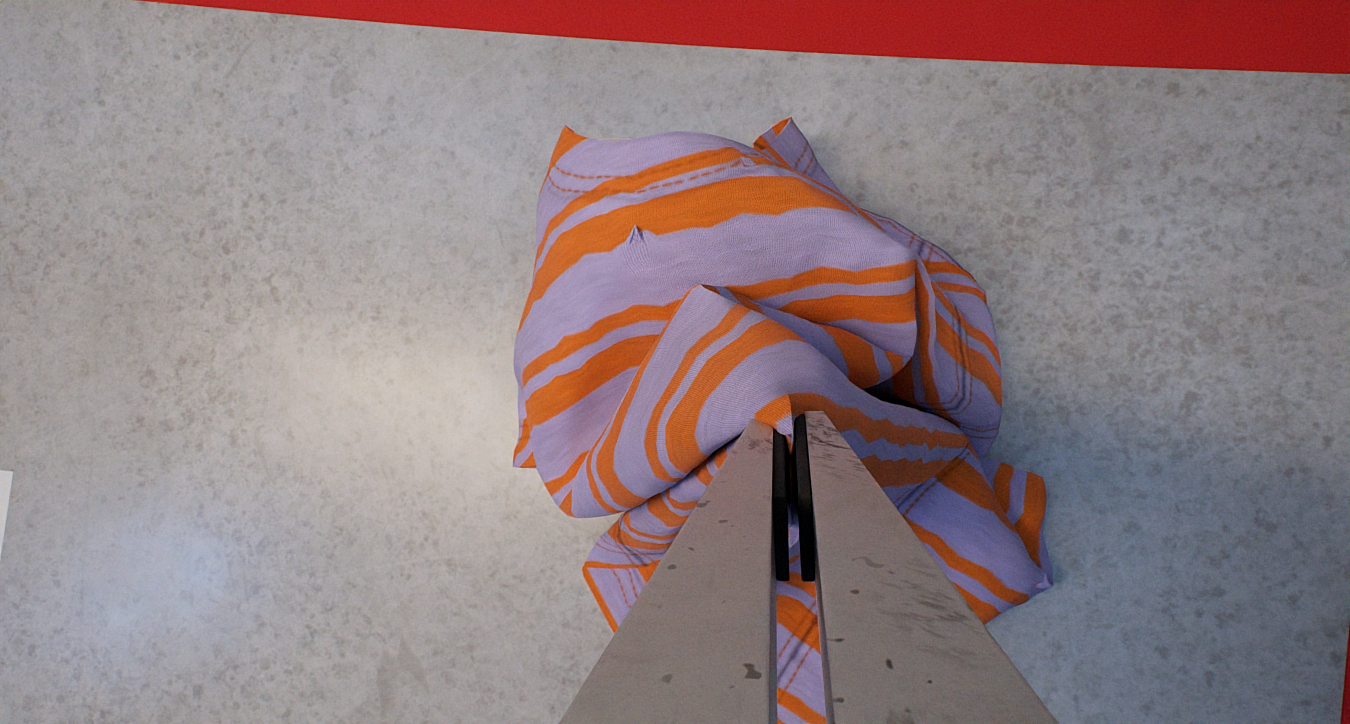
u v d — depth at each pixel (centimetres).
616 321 22.5
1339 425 27.3
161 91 34.0
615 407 24.8
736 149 21.3
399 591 31.7
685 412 16.2
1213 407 27.8
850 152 29.8
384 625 31.7
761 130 30.3
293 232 32.9
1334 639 27.1
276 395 32.8
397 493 31.9
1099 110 28.7
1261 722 27.3
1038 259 28.8
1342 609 27.1
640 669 7.8
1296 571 27.3
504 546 31.2
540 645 30.8
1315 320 27.5
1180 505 27.8
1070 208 28.7
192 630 32.9
